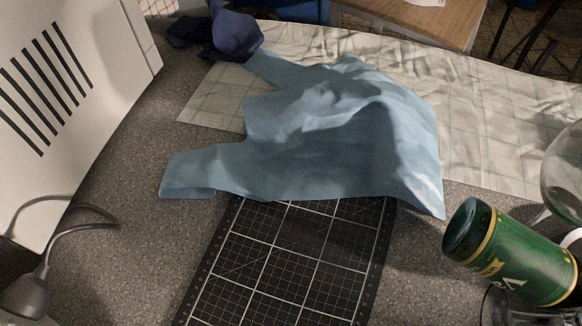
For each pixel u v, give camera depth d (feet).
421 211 1.073
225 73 1.598
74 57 1.057
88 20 1.065
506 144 1.177
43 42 0.899
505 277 0.687
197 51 1.756
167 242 1.113
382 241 1.022
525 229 0.701
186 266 1.055
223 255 1.057
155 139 1.403
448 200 1.081
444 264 0.951
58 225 1.195
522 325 0.782
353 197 1.128
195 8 4.457
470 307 0.849
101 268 1.070
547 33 4.039
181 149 1.351
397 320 0.875
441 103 1.343
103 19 1.140
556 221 0.952
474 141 1.206
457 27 2.332
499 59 5.859
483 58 5.898
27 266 1.088
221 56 1.657
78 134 1.186
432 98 1.365
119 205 1.223
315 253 1.029
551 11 3.501
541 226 0.952
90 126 1.246
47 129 1.018
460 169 1.141
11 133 0.865
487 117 1.271
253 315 0.933
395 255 0.998
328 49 1.627
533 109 1.266
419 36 2.401
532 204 1.008
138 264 1.072
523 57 4.168
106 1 1.119
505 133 1.210
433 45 2.365
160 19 2.074
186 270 1.047
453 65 1.485
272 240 1.071
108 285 1.029
